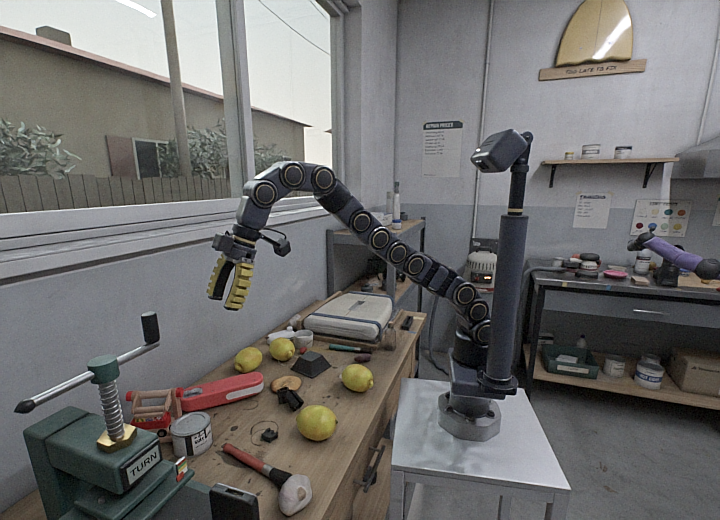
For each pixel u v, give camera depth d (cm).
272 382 103.1
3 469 63.4
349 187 227.4
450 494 172.2
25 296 64.4
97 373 46.3
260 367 113.7
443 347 315.2
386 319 136.4
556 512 76.1
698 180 227.5
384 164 267.6
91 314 75.6
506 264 71.7
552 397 249.7
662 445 204.5
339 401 96.1
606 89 233.0
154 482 52.7
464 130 268.4
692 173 206.9
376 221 67.8
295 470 72.9
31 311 65.4
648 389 221.5
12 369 63.5
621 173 240.7
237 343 122.8
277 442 80.8
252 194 54.0
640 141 233.1
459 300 81.7
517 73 248.0
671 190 233.5
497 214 274.1
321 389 101.6
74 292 72.1
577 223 256.5
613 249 252.6
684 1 210.0
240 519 50.7
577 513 162.5
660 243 168.5
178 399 84.3
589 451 199.8
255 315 131.3
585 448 202.0
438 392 108.3
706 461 192.6
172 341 96.4
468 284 81.3
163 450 78.3
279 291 145.4
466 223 283.7
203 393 91.2
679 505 166.4
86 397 76.1
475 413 89.2
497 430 89.8
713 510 163.2
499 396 79.3
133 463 48.4
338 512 83.4
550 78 240.9
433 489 175.0
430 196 288.7
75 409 58.1
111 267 78.8
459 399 90.0
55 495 54.2
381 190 266.1
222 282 58.8
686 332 249.0
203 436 77.1
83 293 73.7
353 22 203.1
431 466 80.0
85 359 75.3
